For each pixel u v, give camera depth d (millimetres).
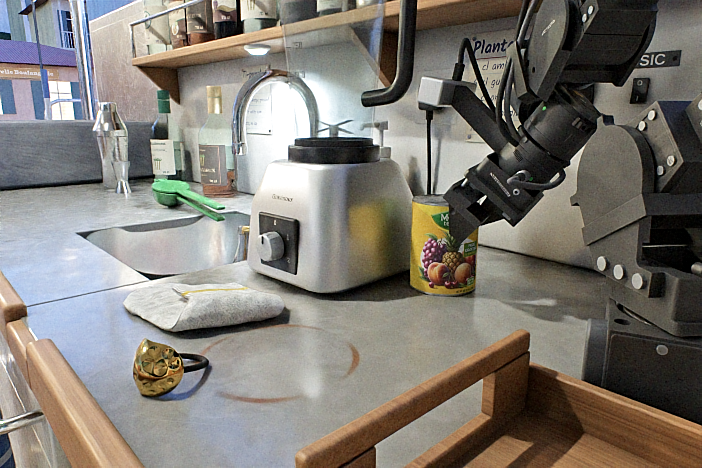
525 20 444
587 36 389
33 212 1018
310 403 348
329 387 369
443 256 544
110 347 431
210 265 1017
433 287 555
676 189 303
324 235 532
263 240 557
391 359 411
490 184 489
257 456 294
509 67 466
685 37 532
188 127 1446
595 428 301
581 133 456
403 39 506
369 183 566
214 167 1173
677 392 297
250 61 1154
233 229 1025
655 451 278
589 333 318
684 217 328
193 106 1402
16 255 709
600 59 416
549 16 415
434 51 772
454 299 544
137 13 1590
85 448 286
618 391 312
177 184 1091
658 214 302
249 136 1208
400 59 512
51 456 506
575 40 398
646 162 309
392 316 498
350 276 547
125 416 333
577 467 277
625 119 587
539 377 323
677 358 293
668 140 300
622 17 375
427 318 494
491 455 286
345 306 524
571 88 469
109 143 1300
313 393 361
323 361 407
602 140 347
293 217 553
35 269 646
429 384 258
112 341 442
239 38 952
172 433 315
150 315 481
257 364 402
